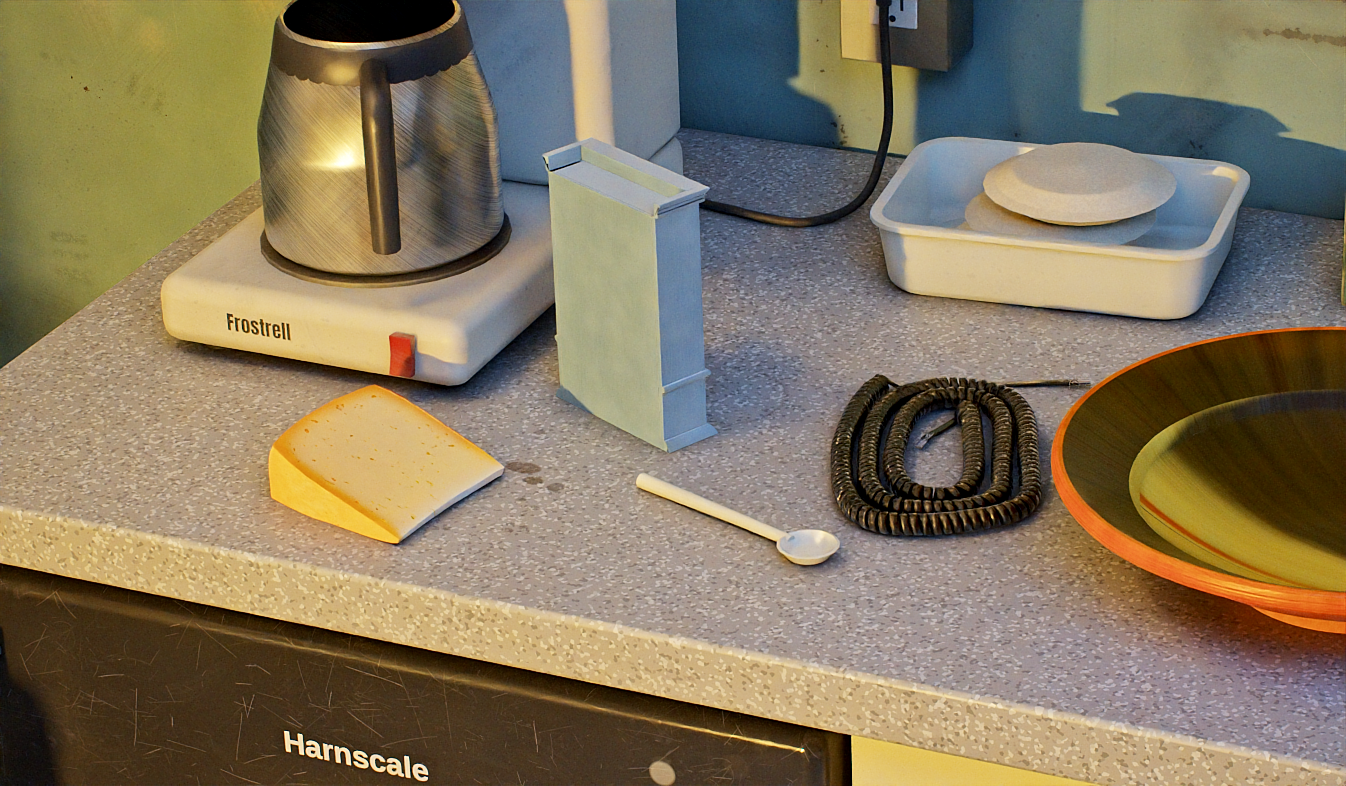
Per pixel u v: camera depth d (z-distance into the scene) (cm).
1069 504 193.4
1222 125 241.1
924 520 204.3
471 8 232.2
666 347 212.3
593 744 205.3
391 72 219.6
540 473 212.9
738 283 234.4
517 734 207.2
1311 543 199.9
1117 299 227.3
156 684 216.5
